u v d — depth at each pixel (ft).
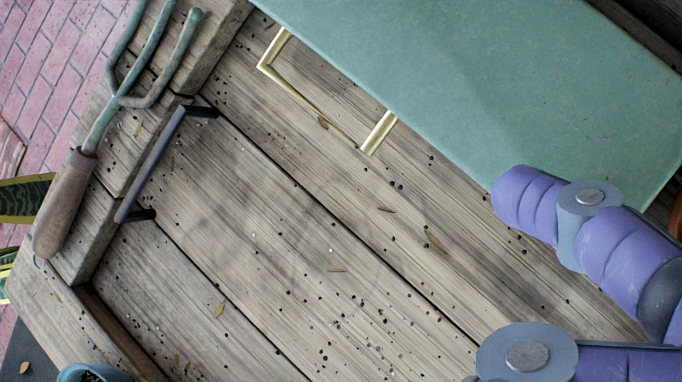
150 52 1.493
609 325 1.214
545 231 0.528
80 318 1.680
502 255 1.300
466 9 0.773
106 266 1.752
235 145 1.544
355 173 1.421
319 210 1.462
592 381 0.332
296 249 1.493
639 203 0.703
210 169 1.578
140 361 1.655
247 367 1.573
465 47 0.777
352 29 0.837
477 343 1.344
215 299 1.598
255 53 1.506
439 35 0.790
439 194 1.347
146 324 1.703
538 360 0.353
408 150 1.368
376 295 1.419
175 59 1.452
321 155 1.452
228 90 1.543
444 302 1.356
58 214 1.576
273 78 0.942
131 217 1.564
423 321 1.378
